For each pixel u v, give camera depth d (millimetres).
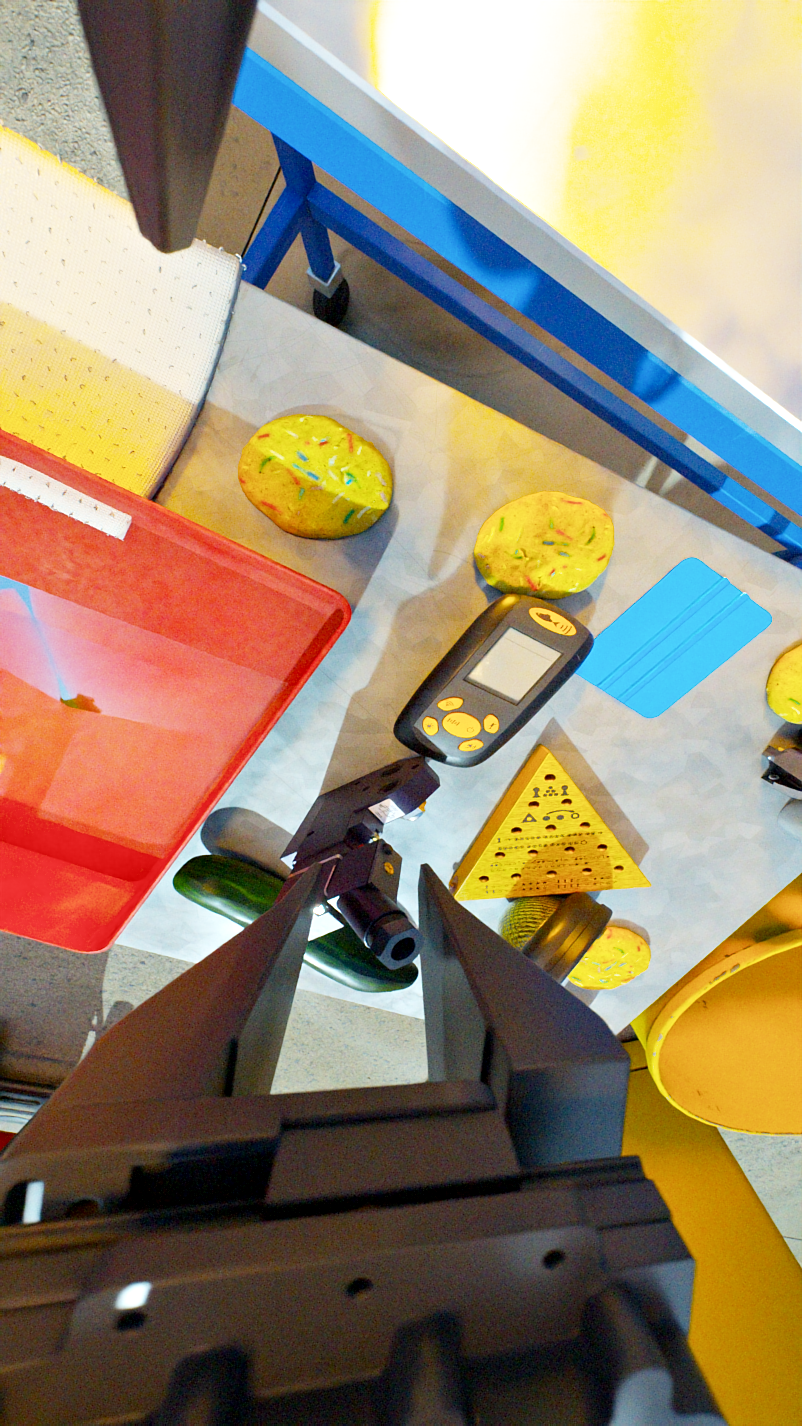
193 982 71
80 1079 52
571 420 712
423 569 209
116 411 178
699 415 186
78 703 217
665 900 286
